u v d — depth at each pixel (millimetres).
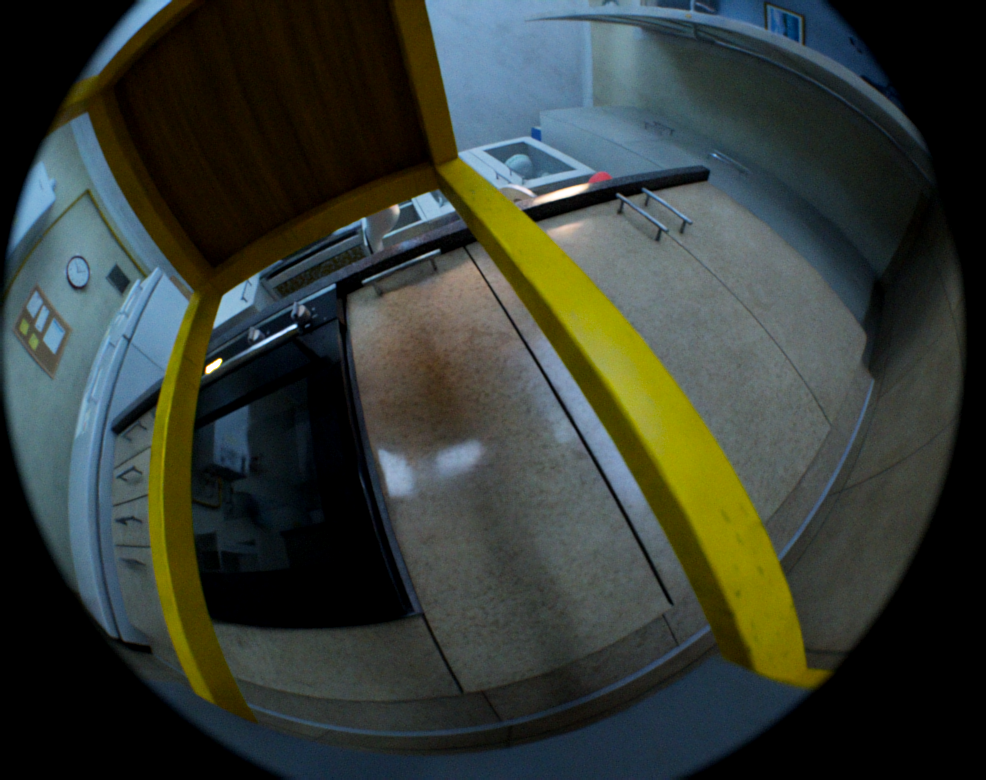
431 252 569
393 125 273
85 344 647
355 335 532
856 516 117
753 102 807
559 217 657
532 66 1731
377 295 586
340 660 209
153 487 116
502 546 307
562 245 596
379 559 275
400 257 600
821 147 557
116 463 401
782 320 408
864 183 386
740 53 639
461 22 1305
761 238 550
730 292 467
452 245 630
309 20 137
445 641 236
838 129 384
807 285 441
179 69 90
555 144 1634
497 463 370
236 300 1139
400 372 472
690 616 230
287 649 207
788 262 491
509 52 1593
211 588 222
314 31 150
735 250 533
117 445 443
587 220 639
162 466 127
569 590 261
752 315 432
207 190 217
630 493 318
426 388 449
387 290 590
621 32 1256
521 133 2211
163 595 62
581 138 1379
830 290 418
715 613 68
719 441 325
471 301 538
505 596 268
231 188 234
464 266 596
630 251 562
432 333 508
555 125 1520
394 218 852
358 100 234
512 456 372
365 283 552
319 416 395
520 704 193
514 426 396
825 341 354
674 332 439
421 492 358
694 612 232
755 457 295
